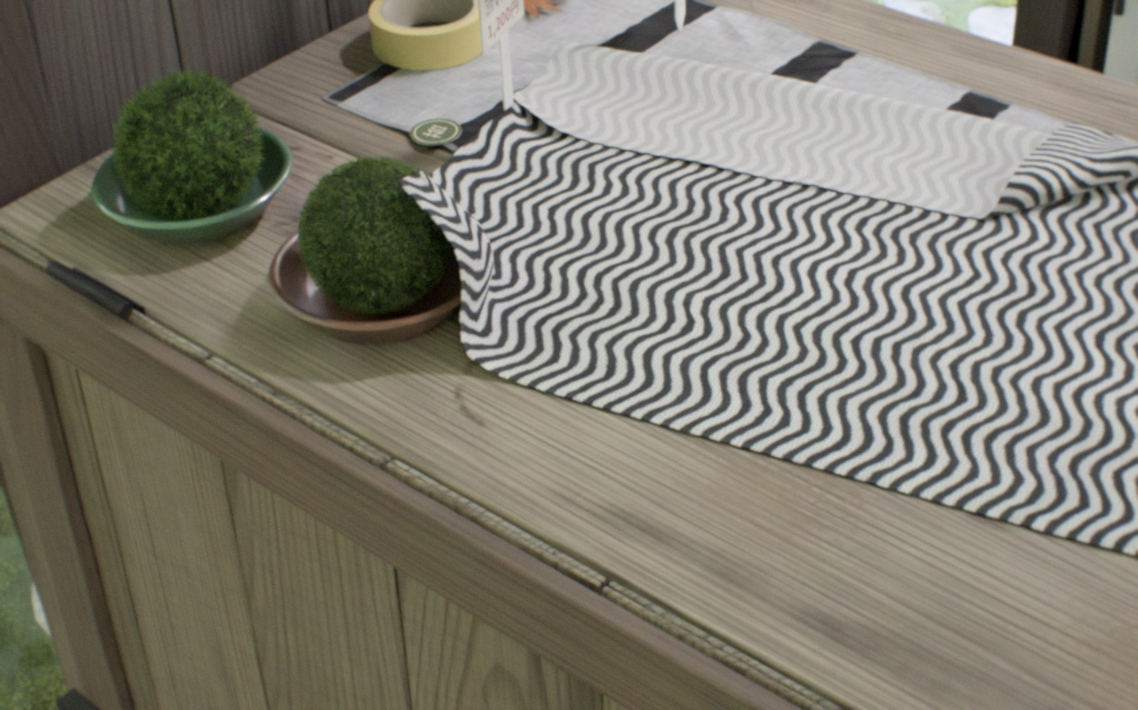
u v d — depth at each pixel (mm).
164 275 868
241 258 877
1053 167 882
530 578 687
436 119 977
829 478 723
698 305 825
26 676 1766
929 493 711
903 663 638
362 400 779
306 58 1053
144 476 915
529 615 699
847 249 855
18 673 1771
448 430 760
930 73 1006
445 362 799
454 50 1022
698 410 761
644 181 915
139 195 880
